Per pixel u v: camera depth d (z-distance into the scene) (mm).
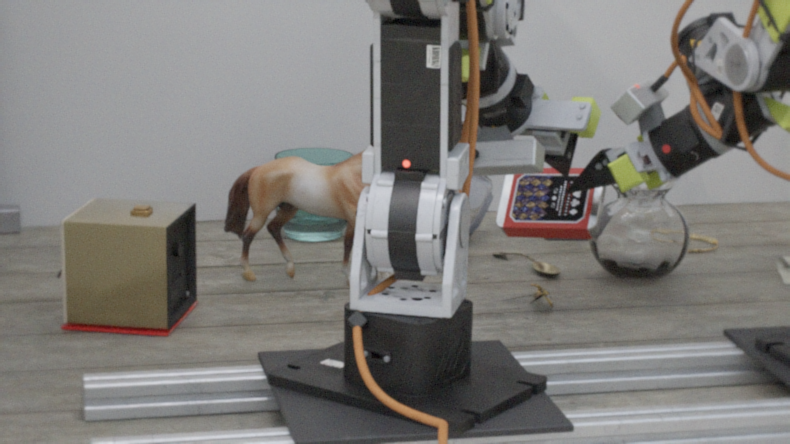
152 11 1933
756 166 2130
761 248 1927
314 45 1980
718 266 1851
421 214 1292
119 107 1951
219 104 1974
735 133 1604
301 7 1967
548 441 1301
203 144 1981
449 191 1339
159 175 1979
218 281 1761
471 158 1351
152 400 1379
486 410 1280
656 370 1465
